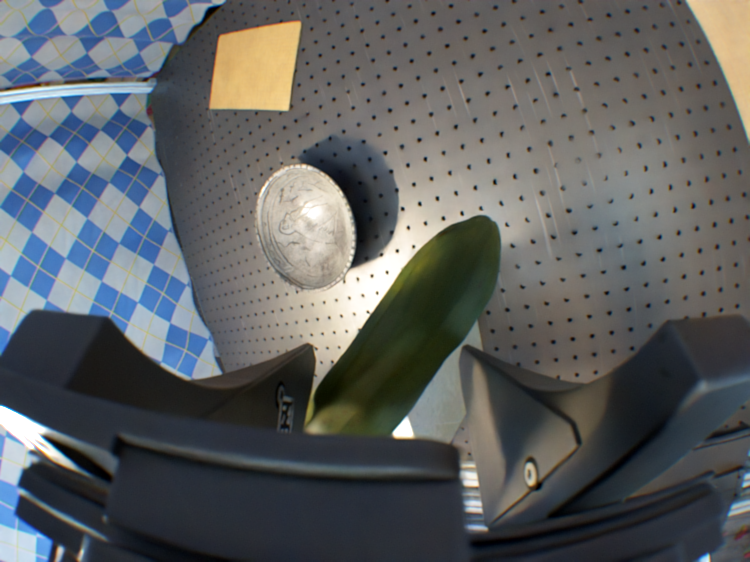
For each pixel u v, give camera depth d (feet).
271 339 2.271
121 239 2.205
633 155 1.074
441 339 0.415
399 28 1.386
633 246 1.157
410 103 1.455
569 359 1.387
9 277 1.461
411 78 1.420
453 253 0.412
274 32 1.669
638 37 0.918
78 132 1.915
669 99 0.935
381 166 1.600
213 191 2.215
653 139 1.015
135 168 2.318
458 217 1.489
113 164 2.188
